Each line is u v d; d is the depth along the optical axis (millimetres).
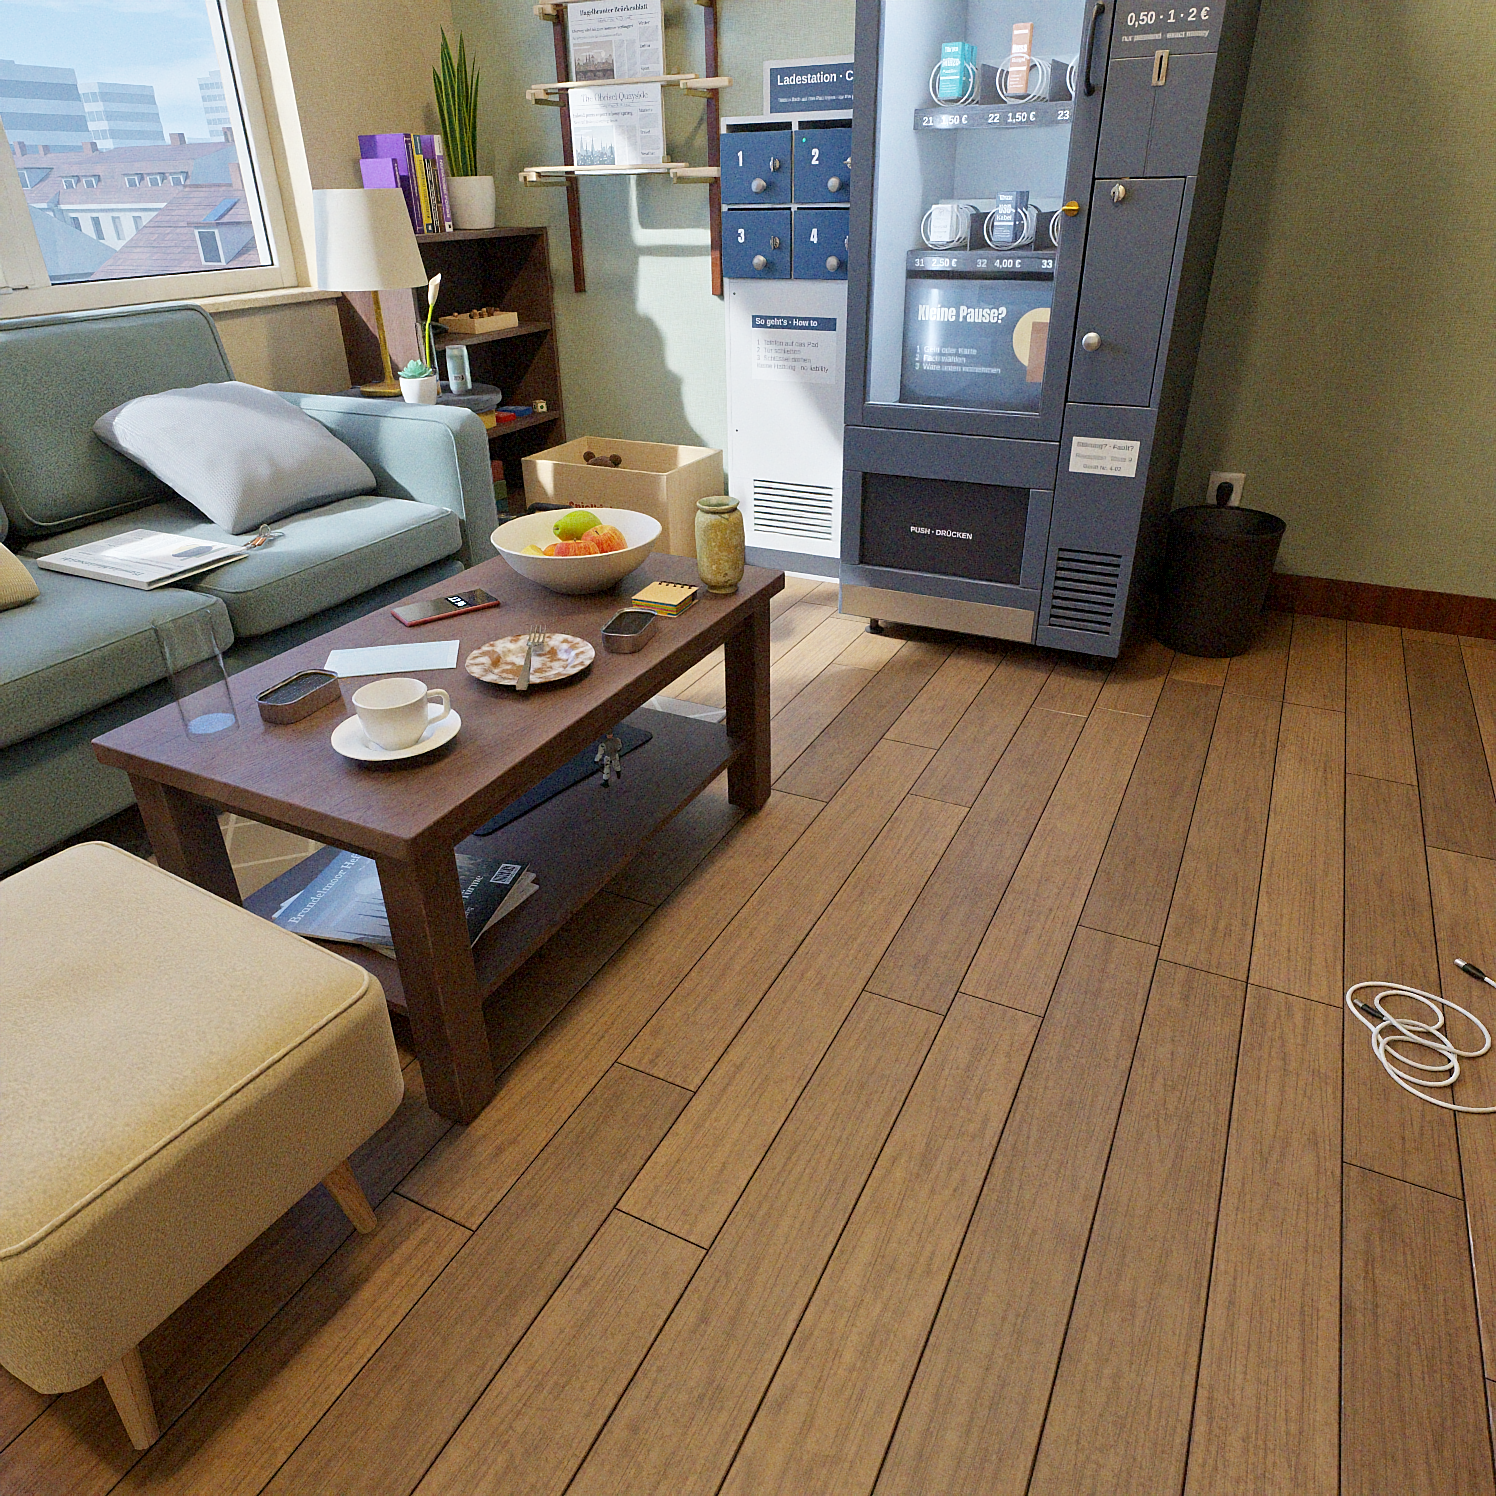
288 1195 959
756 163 2569
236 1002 953
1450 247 2259
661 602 1564
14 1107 851
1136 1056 1358
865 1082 1328
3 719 1457
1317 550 2628
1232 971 1499
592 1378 1005
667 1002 1465
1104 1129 1255
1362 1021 1403
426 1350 1032
